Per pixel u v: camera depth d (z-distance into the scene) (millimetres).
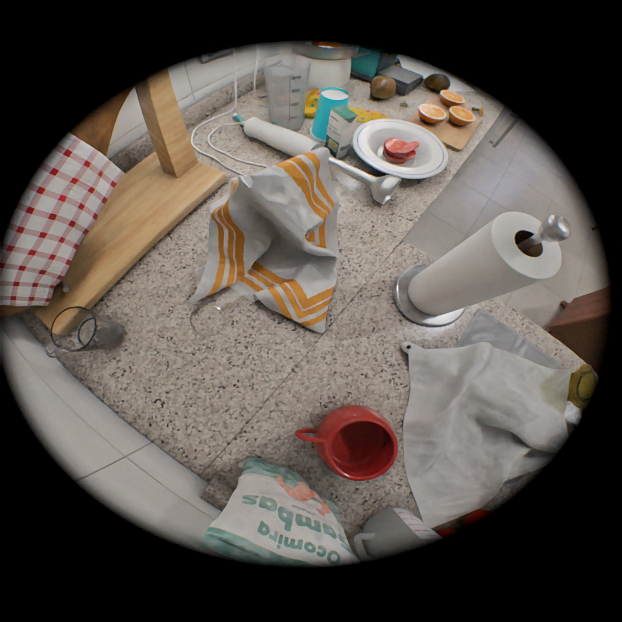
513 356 469
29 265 319
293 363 451
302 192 378
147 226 479
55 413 301
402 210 553
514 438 406
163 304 469
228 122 610
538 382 457
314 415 428
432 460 399
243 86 619
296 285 450
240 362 447
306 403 433
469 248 310
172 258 496
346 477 337
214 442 408
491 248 271
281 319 472
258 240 450
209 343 454
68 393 367
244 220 402
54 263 351
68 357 432
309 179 375
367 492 395
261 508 251
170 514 268
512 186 1754
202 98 572
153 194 500
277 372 445
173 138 435
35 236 304
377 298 492
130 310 463
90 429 327
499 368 460
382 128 579
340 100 497
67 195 313
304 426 422
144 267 488
